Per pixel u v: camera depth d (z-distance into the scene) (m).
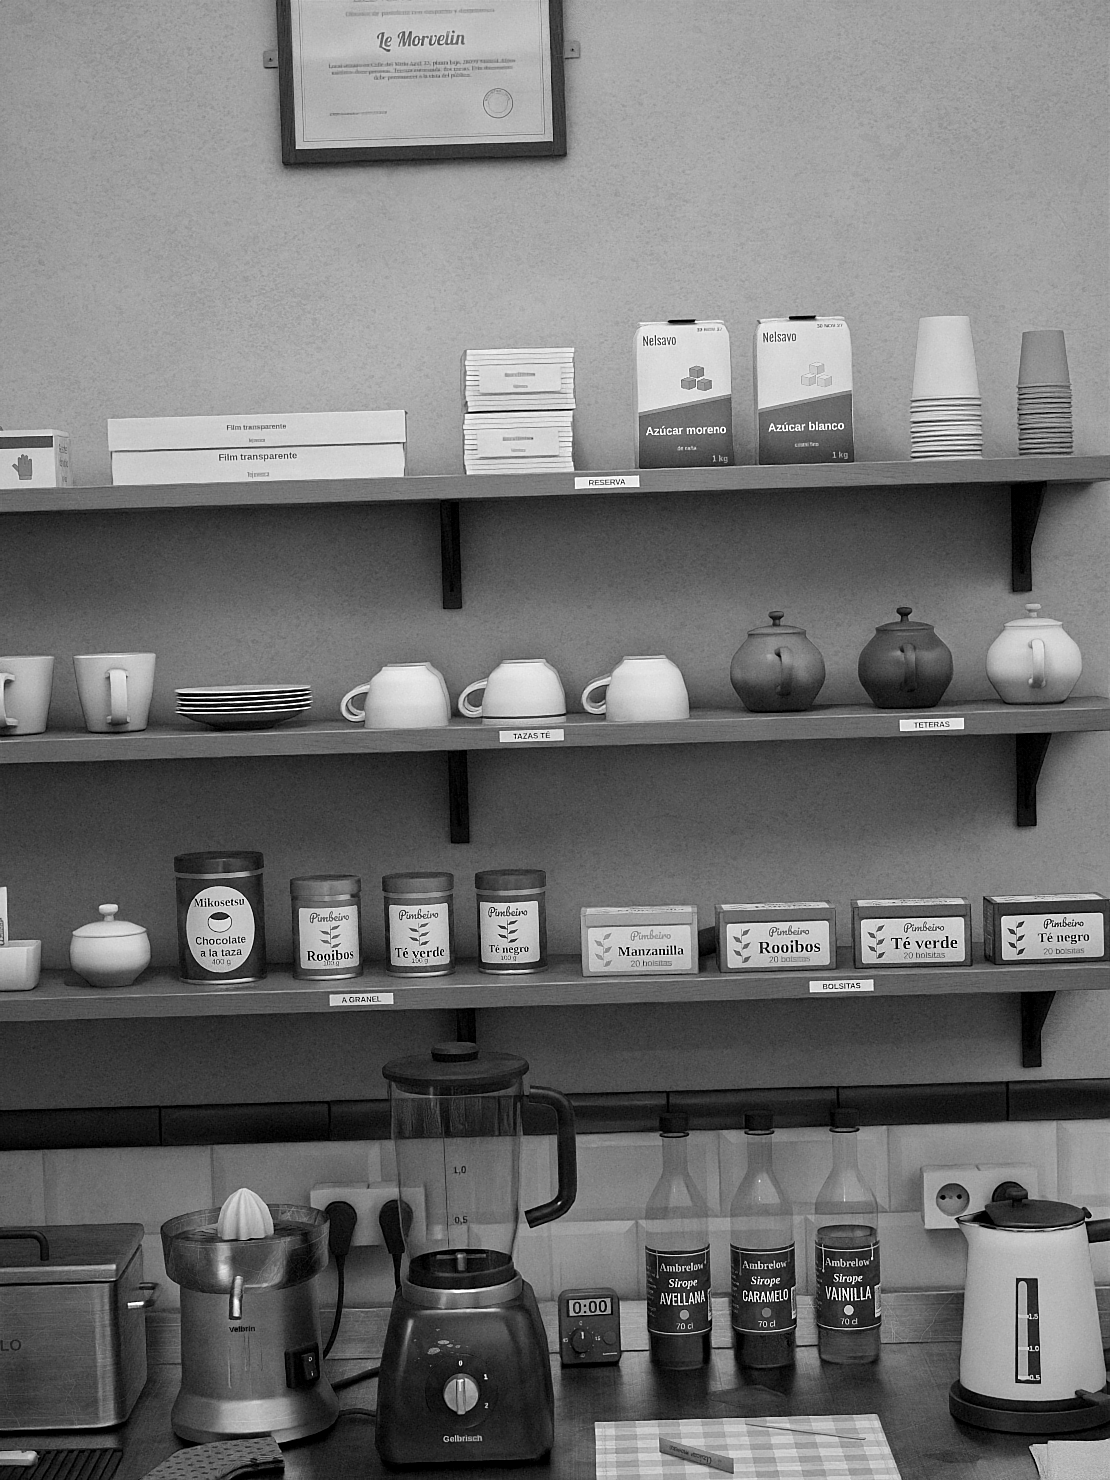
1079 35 3.523
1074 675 3.425
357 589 3.568
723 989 3.359
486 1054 3.280
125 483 3.396
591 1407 3.369
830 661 3.571
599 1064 3.603
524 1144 3.610
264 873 3.591
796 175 3.535
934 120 3.530
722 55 3.527
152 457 3.394
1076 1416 3.222
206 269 3.545
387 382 3.553
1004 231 3.538
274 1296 3.257
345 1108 3.601
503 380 3.363
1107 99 3.528
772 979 3.358
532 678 3.360
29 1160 3.614
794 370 3.383
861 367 3.549
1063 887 3.588
